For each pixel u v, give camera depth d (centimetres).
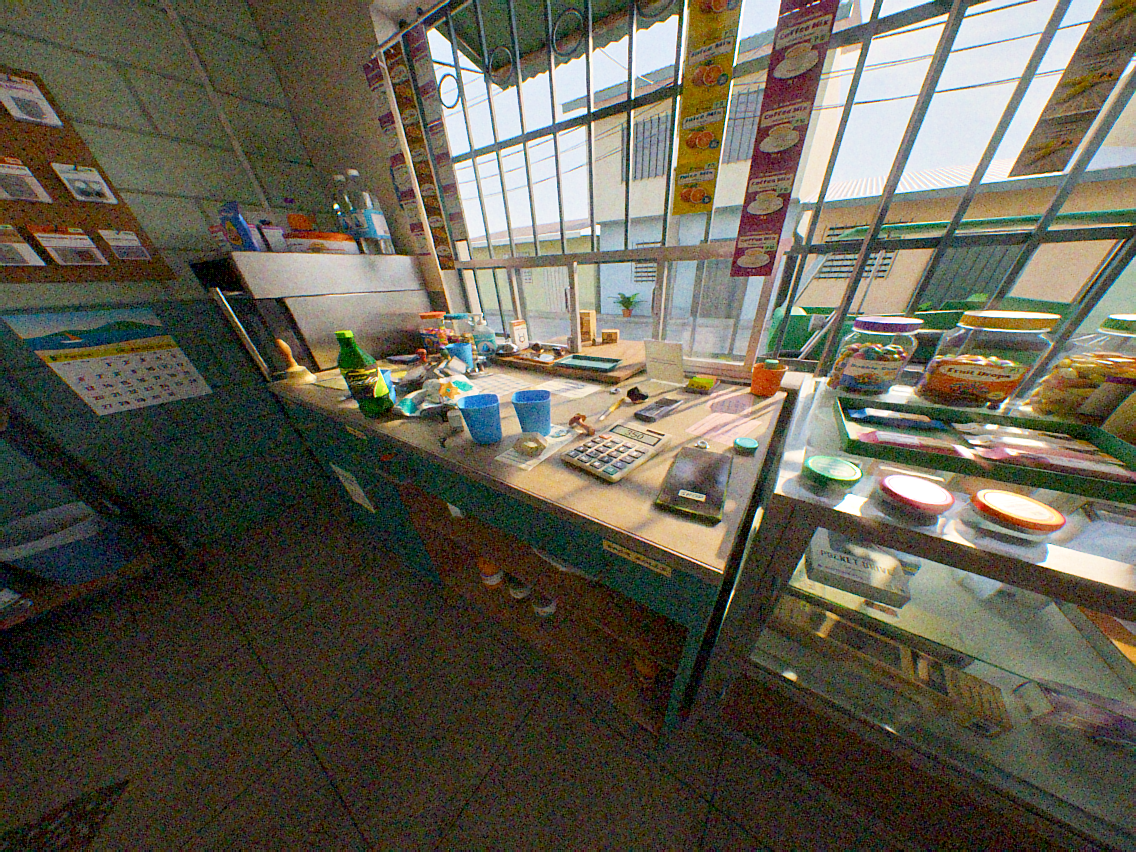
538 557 80.1
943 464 36.5
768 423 60.6
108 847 62.6
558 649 85.2
